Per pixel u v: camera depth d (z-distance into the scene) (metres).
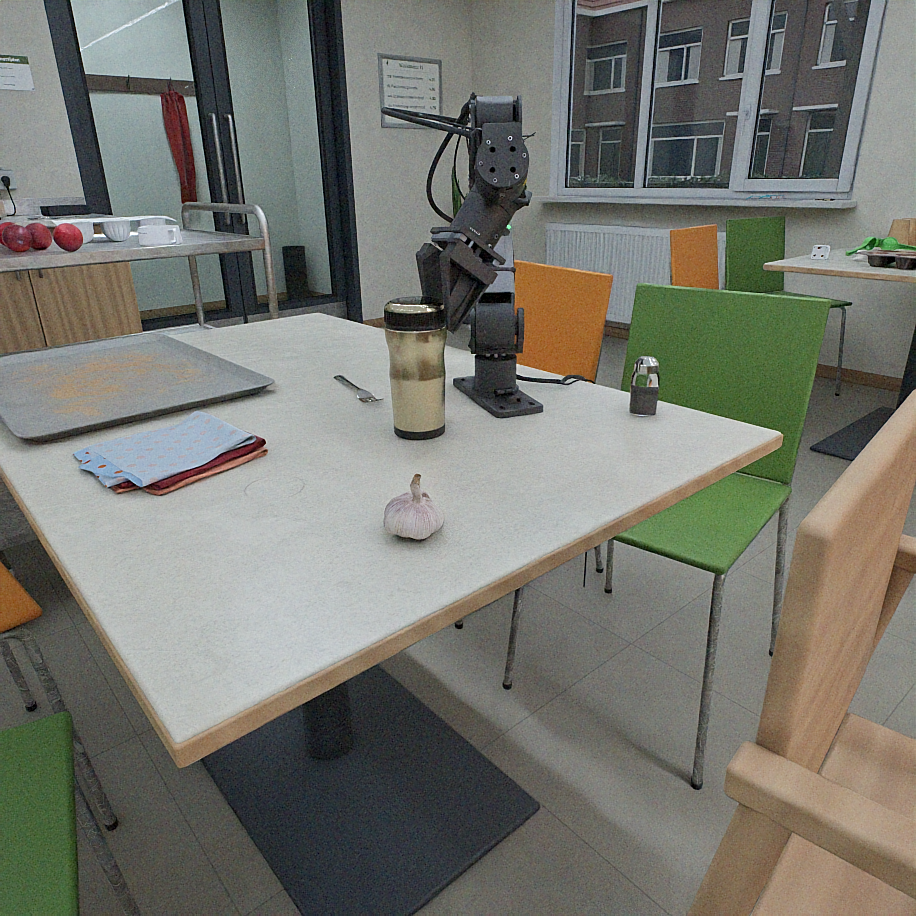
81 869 1.141
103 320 3.327
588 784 1.281
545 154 4.734
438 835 1.168
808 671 0.374
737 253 3.382
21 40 3.312
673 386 1.506
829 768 0.614
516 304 1.958
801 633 0.358
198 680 0.476
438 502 0.727
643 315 1.525
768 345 1.371
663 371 1.515
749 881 0.387
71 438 0.927
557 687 1.523
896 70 3.117
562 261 4.741
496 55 4.832
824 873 0.523
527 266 1.906
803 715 0.400
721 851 0.401
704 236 2.999
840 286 3.532
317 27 4.320
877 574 0.517
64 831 0.684
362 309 5.000
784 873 0.524
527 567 0.613
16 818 0.699
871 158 3.281
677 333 1.483
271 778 1.285
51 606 1.847
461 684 1.537
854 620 0.477
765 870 0.384
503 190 0.775
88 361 1.293
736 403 1.427
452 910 1.067
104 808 1.190
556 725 1.419
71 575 0.608
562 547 0.642
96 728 1.434
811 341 1.322
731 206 3.851
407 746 1.350
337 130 4.559
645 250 4.226
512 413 0.973
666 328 1.496
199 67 3.945
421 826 1.185
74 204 3.625
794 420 1.362
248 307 4.537
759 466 1.417
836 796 0.359
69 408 1.029
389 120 4.705
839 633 0.433
